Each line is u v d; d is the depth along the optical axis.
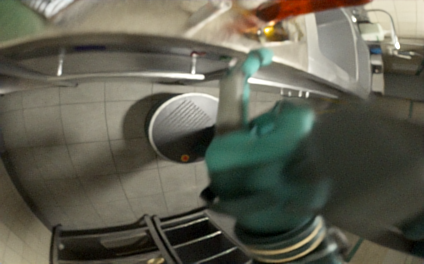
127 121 0.902
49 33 0.066
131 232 0.846
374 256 0.667
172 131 0.836
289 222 0.063
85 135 0.762
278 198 0.062
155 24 0.126
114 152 0.891
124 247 0.798
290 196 0.060
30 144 0.527
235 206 0.063
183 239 1.090
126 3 0.098
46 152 0.608
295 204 0.060
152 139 0.785
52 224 0.586
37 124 0.550
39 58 0.147
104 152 0.851
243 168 0.073
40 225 0.435
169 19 0.131
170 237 1.005
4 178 0.299
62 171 0.686
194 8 0.140
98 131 0.807
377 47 0.879
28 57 0.119
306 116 0.076
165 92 0.993
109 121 0.836
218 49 0.194
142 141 0.986
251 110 1.451
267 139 0.072
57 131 0.645
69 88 0.639
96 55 0.235
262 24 0.200
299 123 0.073
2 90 0.263
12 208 0.252
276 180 0.062
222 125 0.094
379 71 1.616
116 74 0.297
